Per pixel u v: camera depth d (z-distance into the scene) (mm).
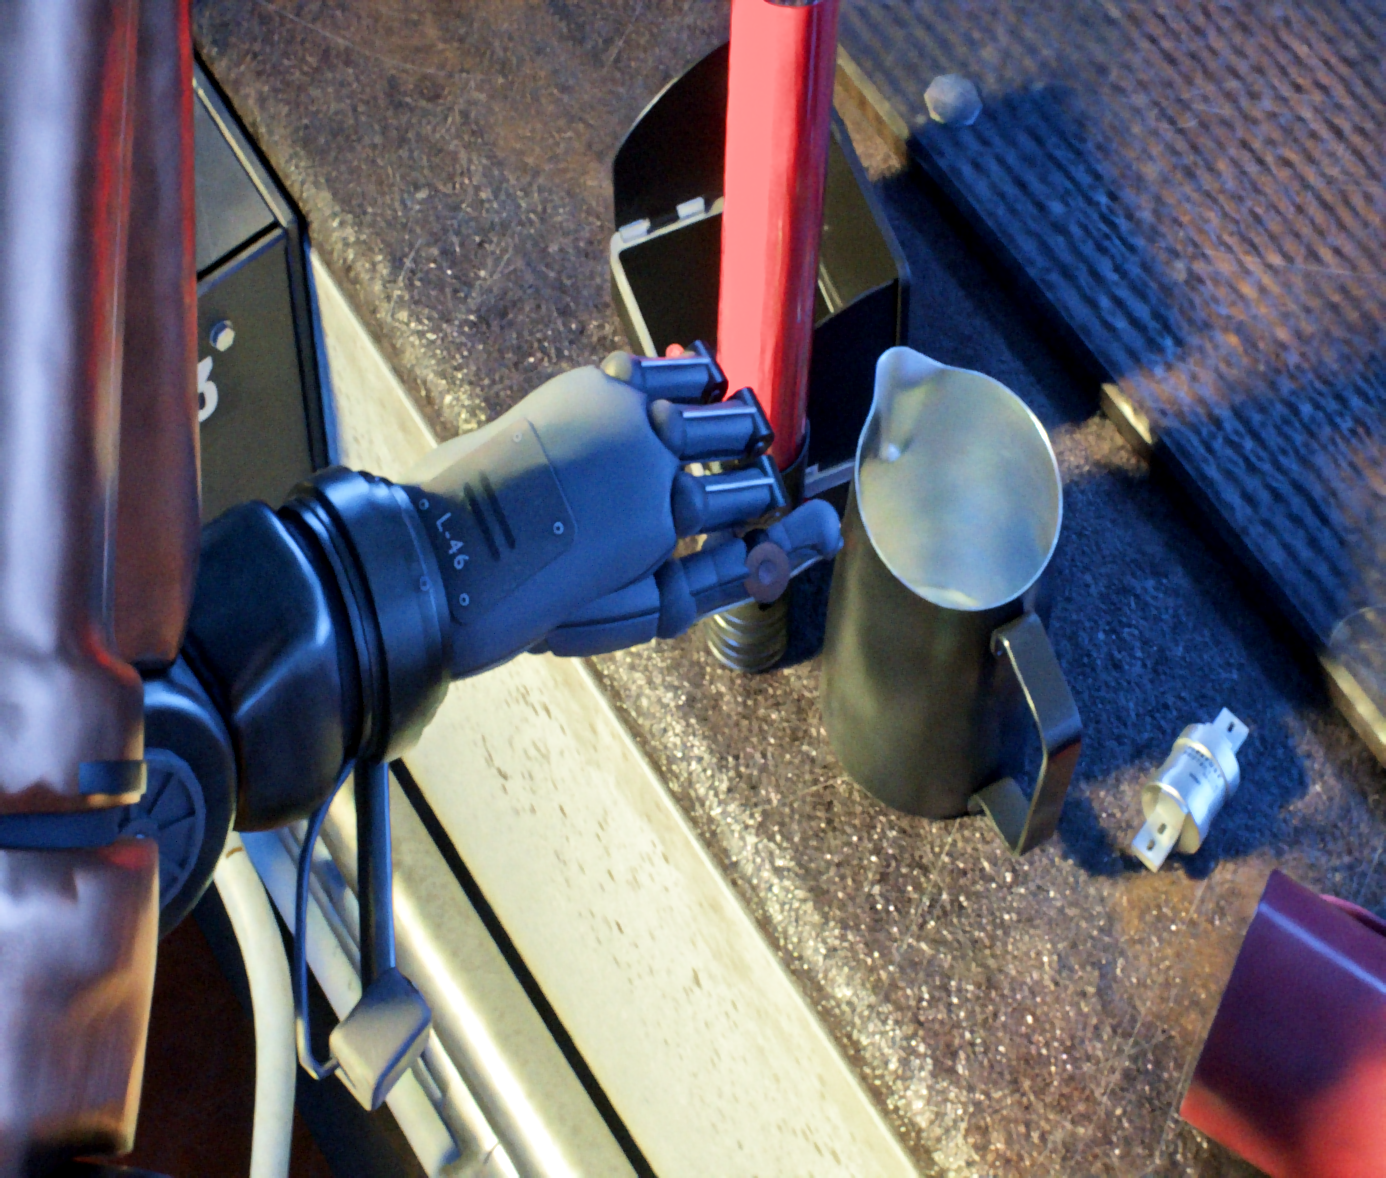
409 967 1262
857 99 1133
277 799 640
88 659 372
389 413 1112
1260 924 854
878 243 973
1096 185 1100
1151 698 995
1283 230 1092
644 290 1052
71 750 365
